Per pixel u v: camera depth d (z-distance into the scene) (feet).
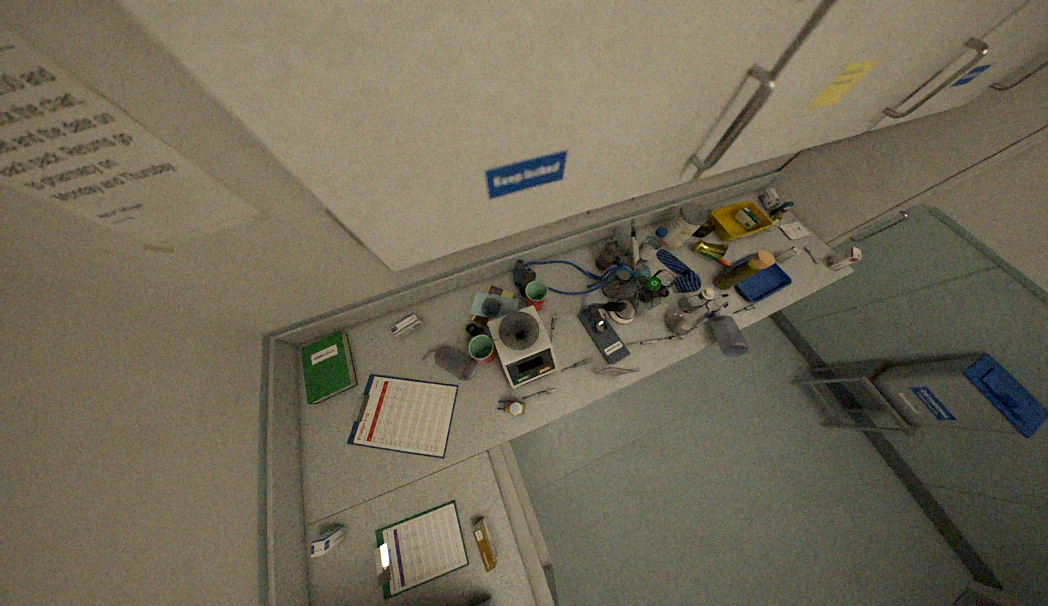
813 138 1.387
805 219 3.371
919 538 3.949
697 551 3.977
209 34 0.338
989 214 2.705
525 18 0.473
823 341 4.964
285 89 0.429
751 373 5.290
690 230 2.747
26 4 0.545
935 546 3.888
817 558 3.886
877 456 4.544
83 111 0.740
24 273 1.045
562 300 2.806
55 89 0.676
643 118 0.814
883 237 3.667
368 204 0.715
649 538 4.068
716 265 3.031
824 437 4.715
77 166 0.840
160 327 1.524
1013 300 2.724
